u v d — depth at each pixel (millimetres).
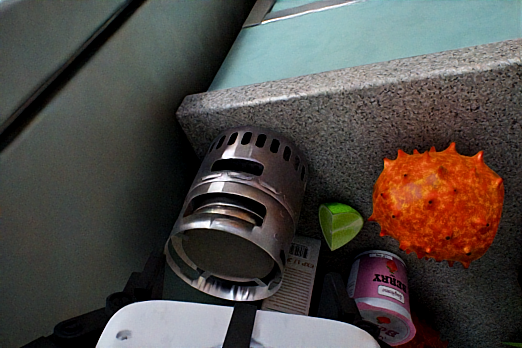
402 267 431
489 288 442
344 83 328
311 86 340
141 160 371
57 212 289
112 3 354
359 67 338
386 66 327
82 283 303
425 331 463
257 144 381
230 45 545
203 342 150
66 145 300
